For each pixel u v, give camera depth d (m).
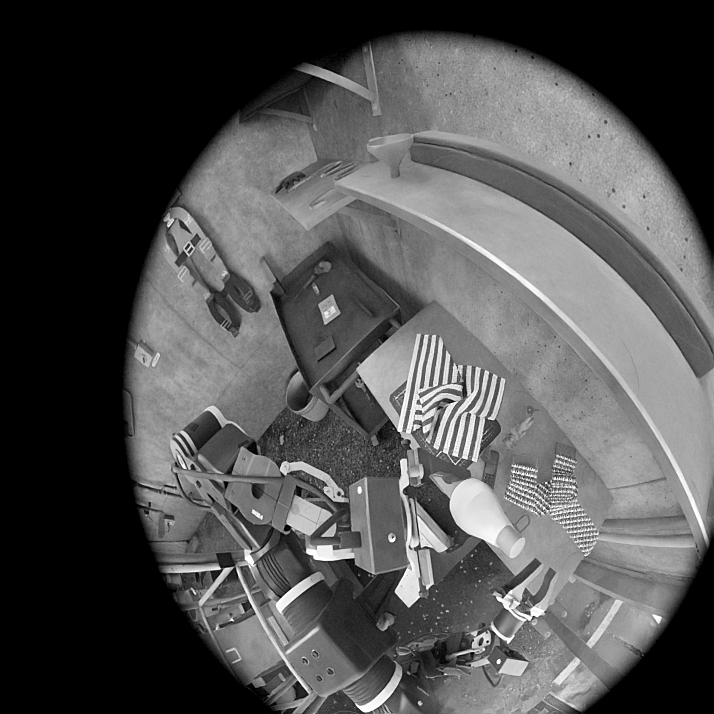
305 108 0.427
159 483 0.704
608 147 0.115
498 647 0.249
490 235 0.179
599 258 0.169
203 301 0.672
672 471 0.096
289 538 0.260
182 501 0.983
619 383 0.123
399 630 1.050
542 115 0.149
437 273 0.668
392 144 0.193
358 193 0.258
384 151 0.201
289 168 0.637
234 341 0.974
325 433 1.569
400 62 0.174
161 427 0.658
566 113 0.122
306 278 1.048
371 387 0.682
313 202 0.398
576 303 0.146
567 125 0.136
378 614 0.321
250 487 0.162
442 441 0.604
